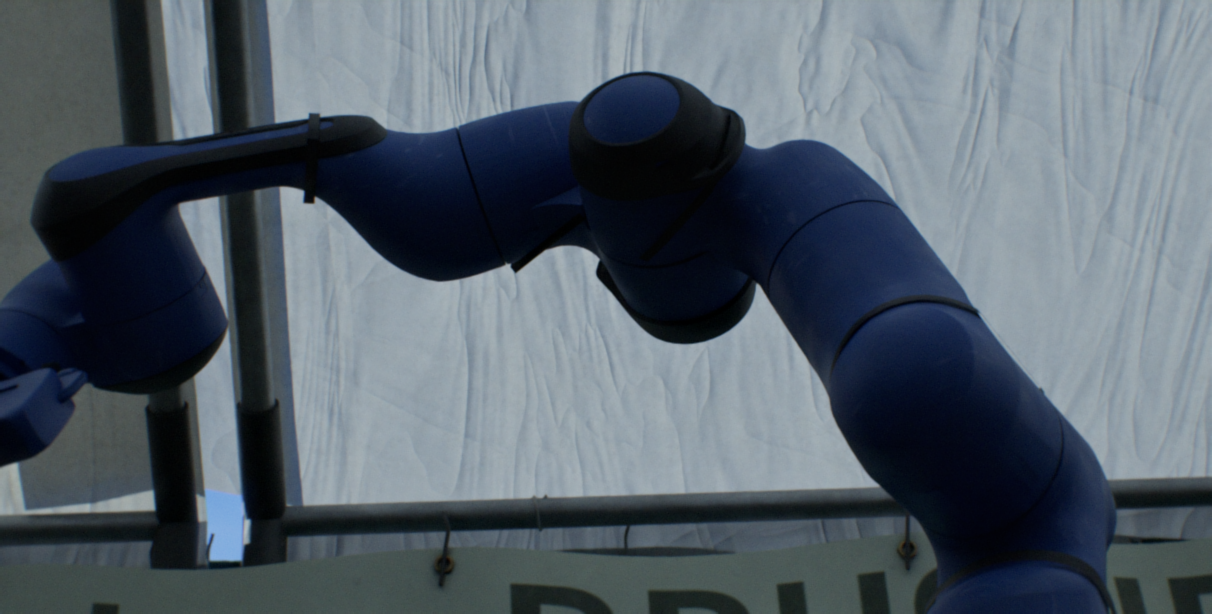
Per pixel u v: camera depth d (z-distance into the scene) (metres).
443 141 1.521
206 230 2.301
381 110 2.236
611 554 2.428
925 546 2.371
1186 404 2.446
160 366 1.525
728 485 2.453
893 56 2.215
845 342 1.277
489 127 1.521
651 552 2.429
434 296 2.328
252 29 2.192
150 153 1.504
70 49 2.173
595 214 1.451
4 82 2.184
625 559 2.342
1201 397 2.443
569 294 2.332
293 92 2.223
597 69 2.215
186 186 1.491
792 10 2.187
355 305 2.328
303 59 2.209
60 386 1.431
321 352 2.349
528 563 2.333
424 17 2.196
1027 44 2.209
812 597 2.337
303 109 2.231
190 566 2.336
